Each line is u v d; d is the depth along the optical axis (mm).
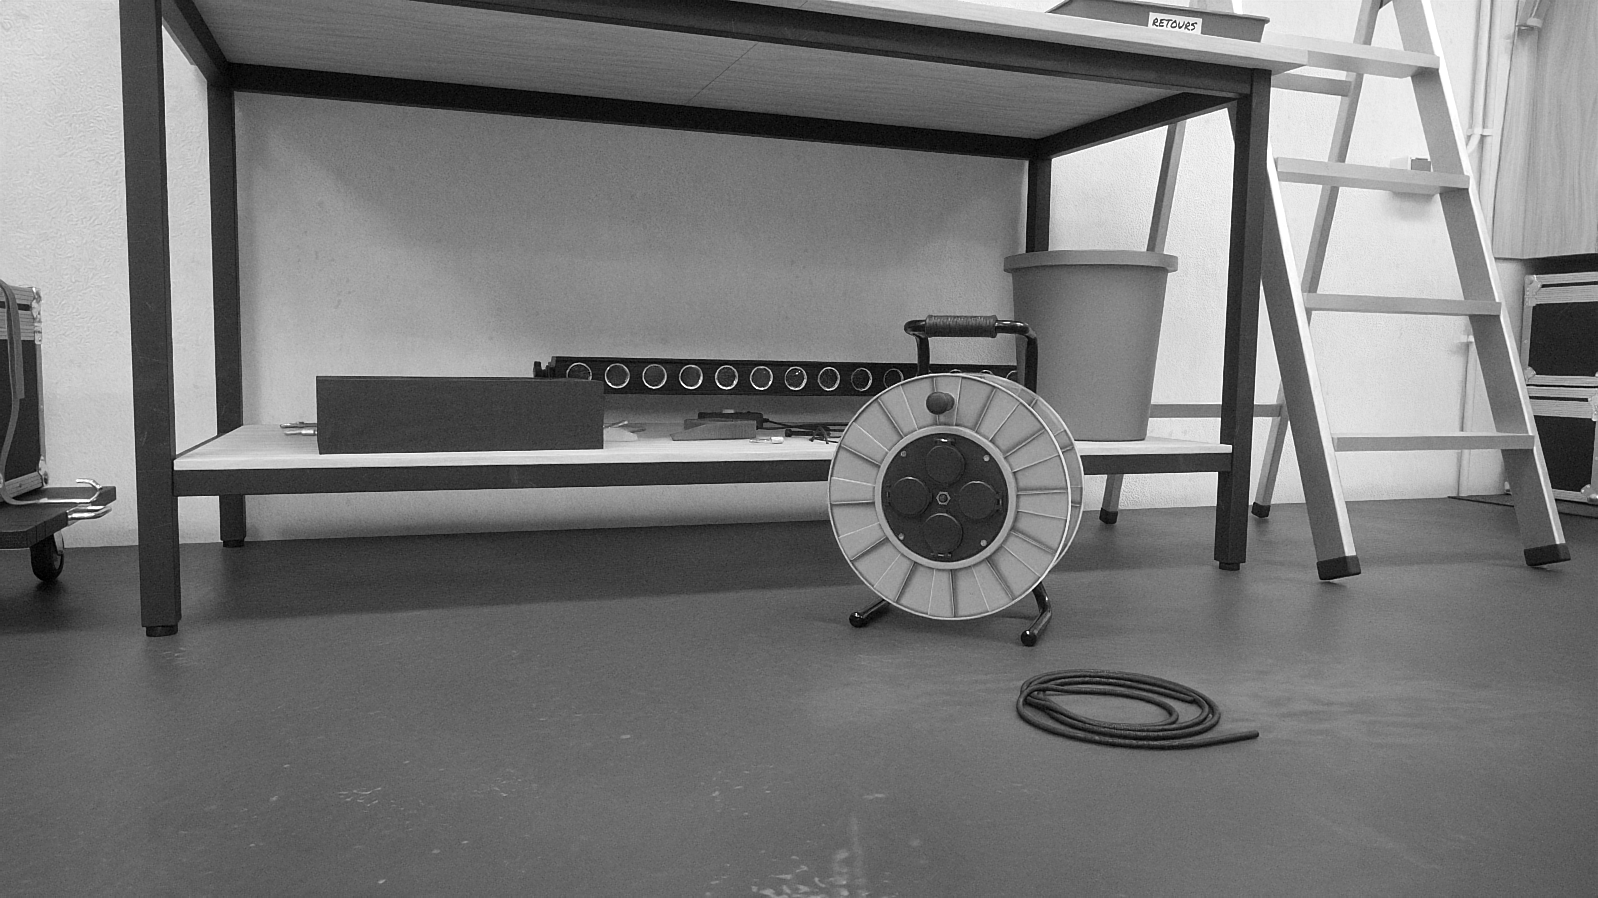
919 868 715
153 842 734
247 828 758
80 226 1762
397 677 1113
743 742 943
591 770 874
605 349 2061
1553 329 2751
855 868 713
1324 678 1165
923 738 960
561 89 1906
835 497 1351
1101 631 1352
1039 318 1779
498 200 1974
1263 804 828
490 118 1957
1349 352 2666
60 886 672
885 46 1489
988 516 1276
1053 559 1259
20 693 1042
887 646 1265
